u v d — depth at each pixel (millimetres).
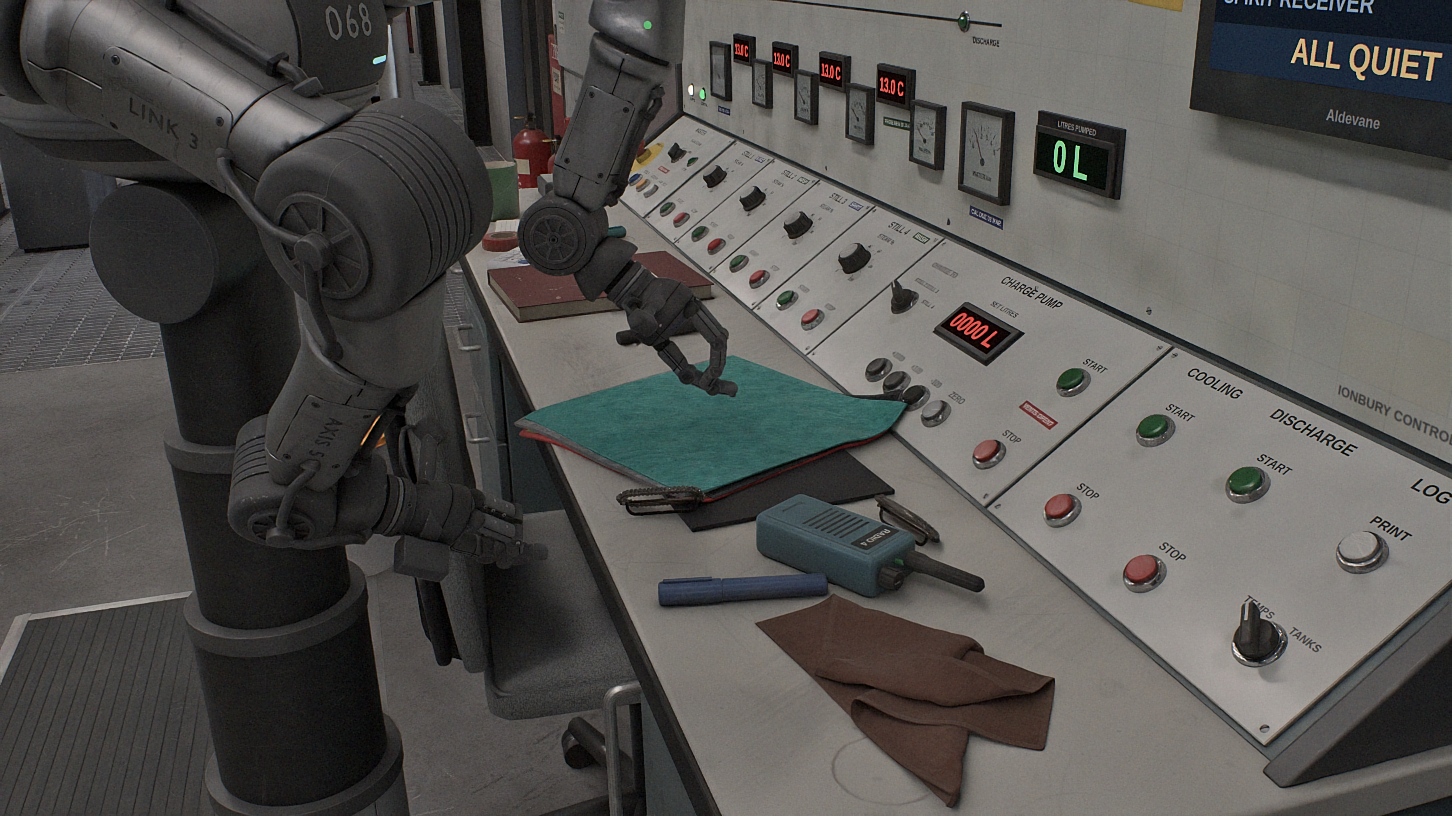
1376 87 768
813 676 808
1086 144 1108
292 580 877
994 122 1266
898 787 703
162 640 2300
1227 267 960
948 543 985
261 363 830
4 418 3432
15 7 551
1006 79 1247
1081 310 1151
